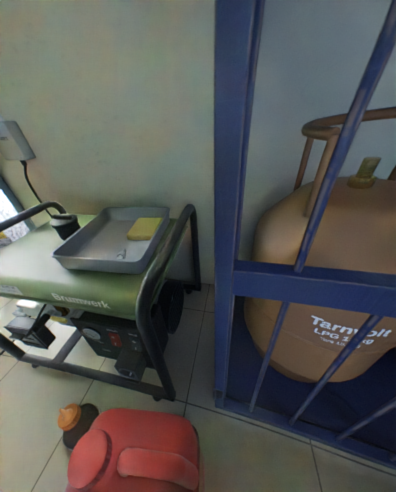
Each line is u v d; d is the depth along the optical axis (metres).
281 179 0.555
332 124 0.347
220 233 0.180
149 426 0.325
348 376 0.415
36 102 0.599
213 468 0.450
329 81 0.424
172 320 0.578
